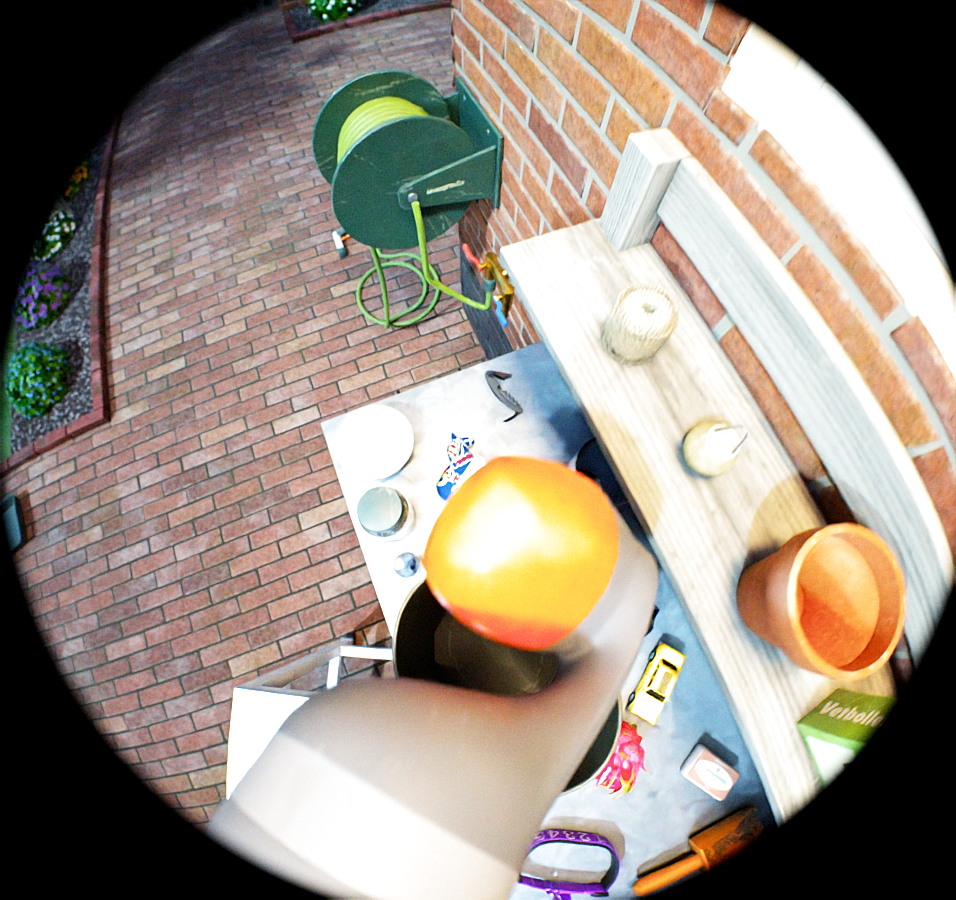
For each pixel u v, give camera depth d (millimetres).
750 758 642
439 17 2772
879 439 336
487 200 1100
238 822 133
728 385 499
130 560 1522
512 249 555
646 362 506
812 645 361
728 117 376
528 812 161
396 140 798
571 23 513
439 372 1812
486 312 1550
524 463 265
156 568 1518
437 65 2538
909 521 327
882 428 335
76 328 1817
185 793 1256
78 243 1995
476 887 131
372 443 803
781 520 448
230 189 2144
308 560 1553
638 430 477
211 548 1553
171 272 1960
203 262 1978
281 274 1959
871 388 350
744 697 389
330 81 2473
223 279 1948
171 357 1807
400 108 853
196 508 1599
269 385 1774
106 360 1797
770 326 412
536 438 819
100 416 1659
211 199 2120
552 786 179
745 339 484
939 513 313
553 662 598
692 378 500
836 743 319
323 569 1543
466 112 955
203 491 1620
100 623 1437
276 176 2175
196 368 1793
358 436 800
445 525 253
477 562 232
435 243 2033
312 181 2161
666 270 551
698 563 432
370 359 1824
